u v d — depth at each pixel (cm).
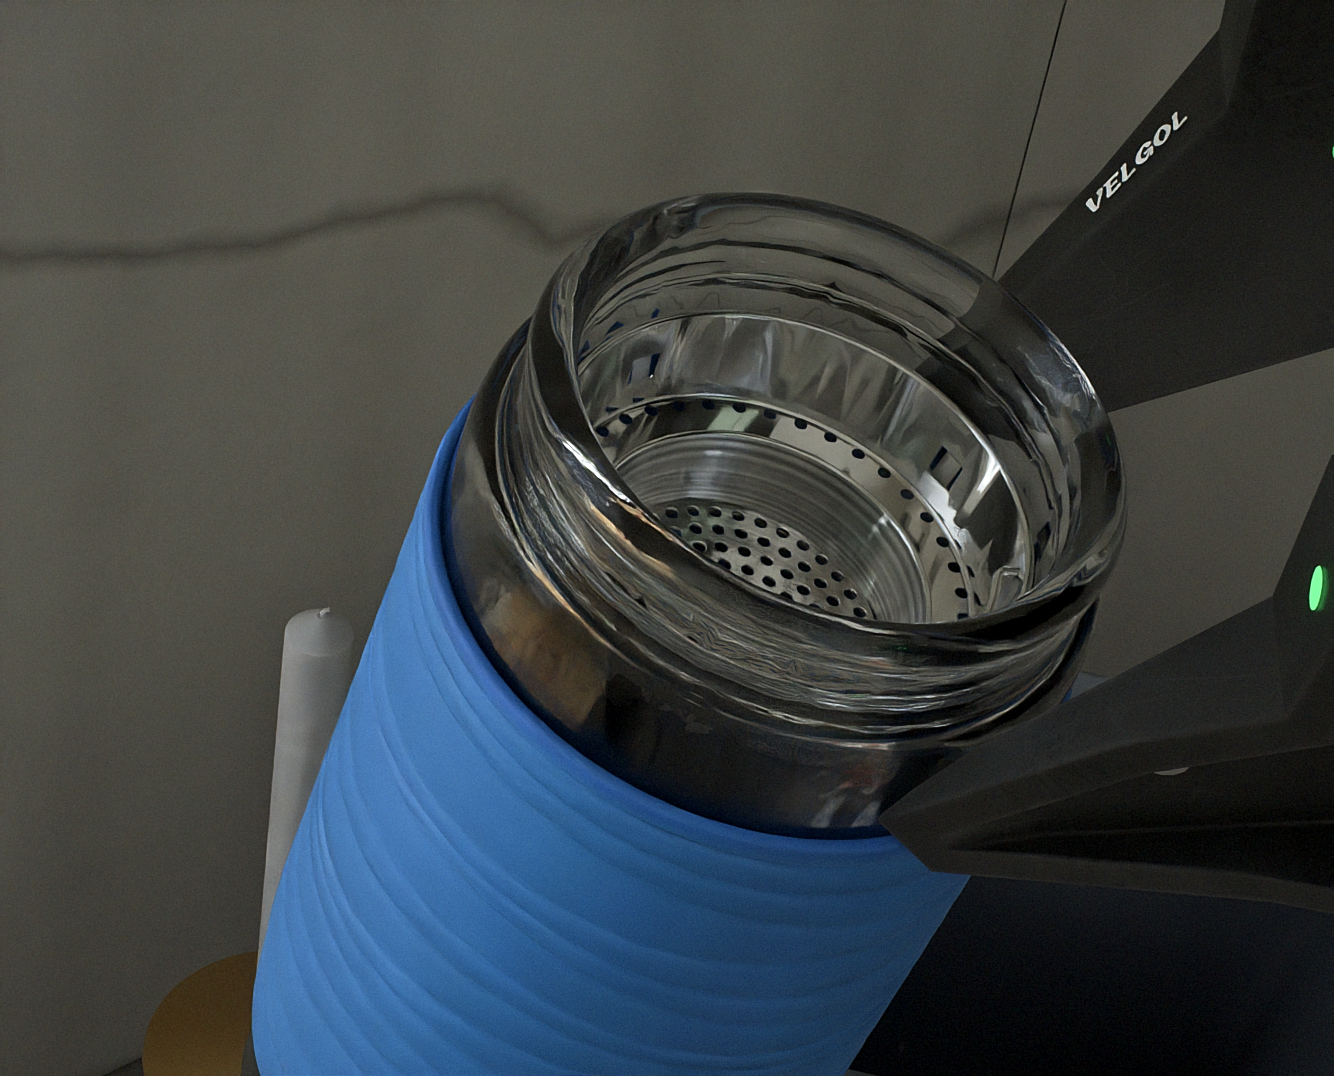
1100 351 39.1
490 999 37.6
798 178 73.6
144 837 73.3
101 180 59.6
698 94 69.3
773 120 71.6
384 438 69.8
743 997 36.9
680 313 37.5
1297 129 37.2
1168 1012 76.4
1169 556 79.8
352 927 39.0
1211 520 78.1
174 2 58.0
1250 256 38.3
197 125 60.3
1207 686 31.3
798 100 71.8
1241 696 30.8
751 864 34.8
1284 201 37.9
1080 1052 77.6
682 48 68.0
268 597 70.7
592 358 36.6
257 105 61.0
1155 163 37.7
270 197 62.8
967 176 78.0
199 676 70.9
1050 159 78.3
